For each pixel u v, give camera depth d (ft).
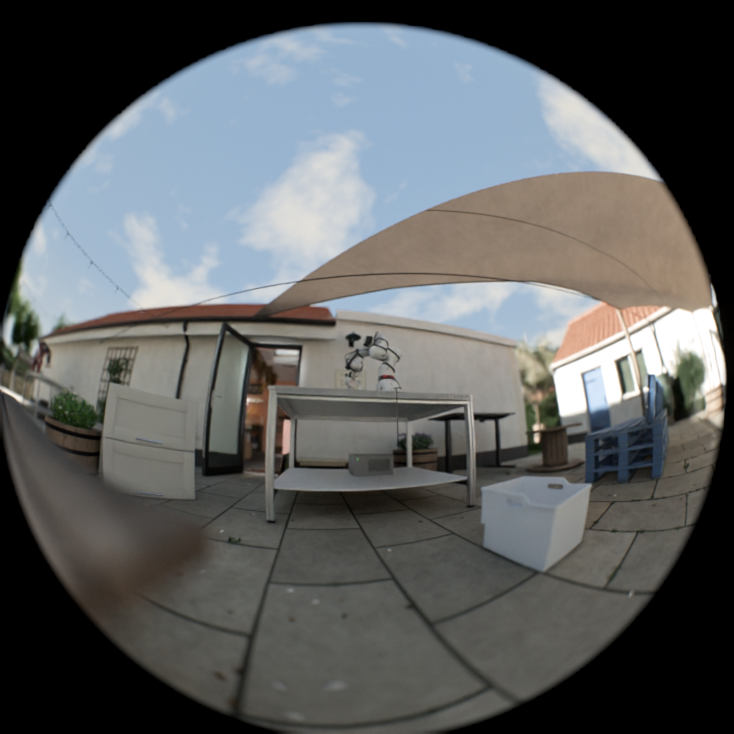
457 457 11.892
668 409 4.221
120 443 2.848
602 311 14.639
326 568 2.239
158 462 3.578
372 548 2.923
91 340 8.337
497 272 6.405
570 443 14.931
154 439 3.615
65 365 6.842
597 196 1.779
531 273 5.847
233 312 12.366
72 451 1.596
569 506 1.563
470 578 1.720
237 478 7.935
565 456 6.652
